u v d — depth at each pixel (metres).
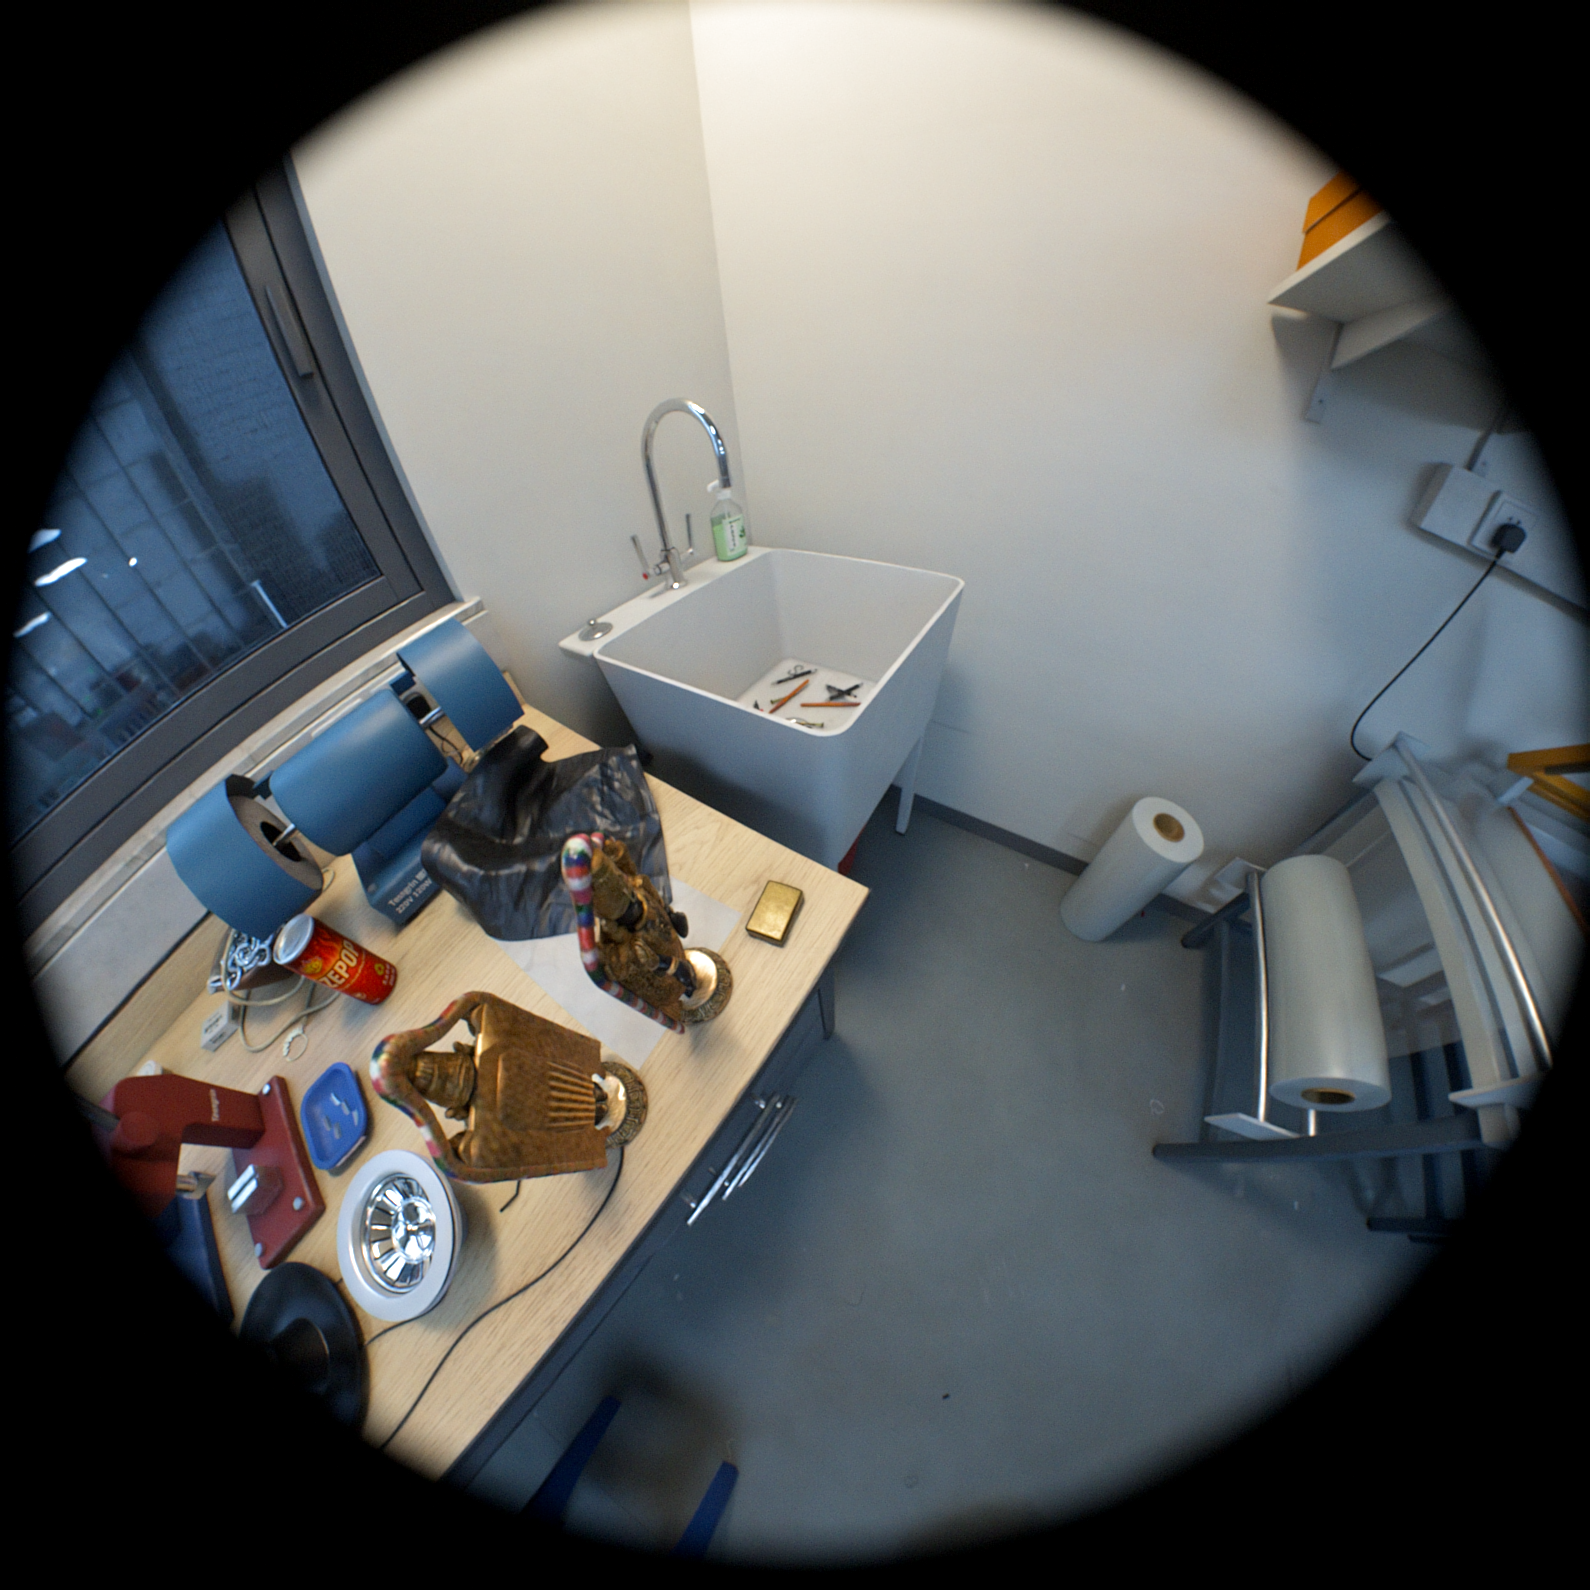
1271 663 0.565
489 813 0.434
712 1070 0.291
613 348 0.550
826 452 0.817
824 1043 0.951
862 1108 0.835
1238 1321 0.339
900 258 0.479
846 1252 0.614
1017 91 0.222
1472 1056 0.165
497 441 0.484
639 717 0.717
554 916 0.388
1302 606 0.479
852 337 0.618
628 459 0.689
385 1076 0.107
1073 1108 0.764
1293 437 0.354
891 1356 0.454
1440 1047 0.527
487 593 0.578
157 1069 0.185
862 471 0.808
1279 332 0.281
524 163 0.270
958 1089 0.841
